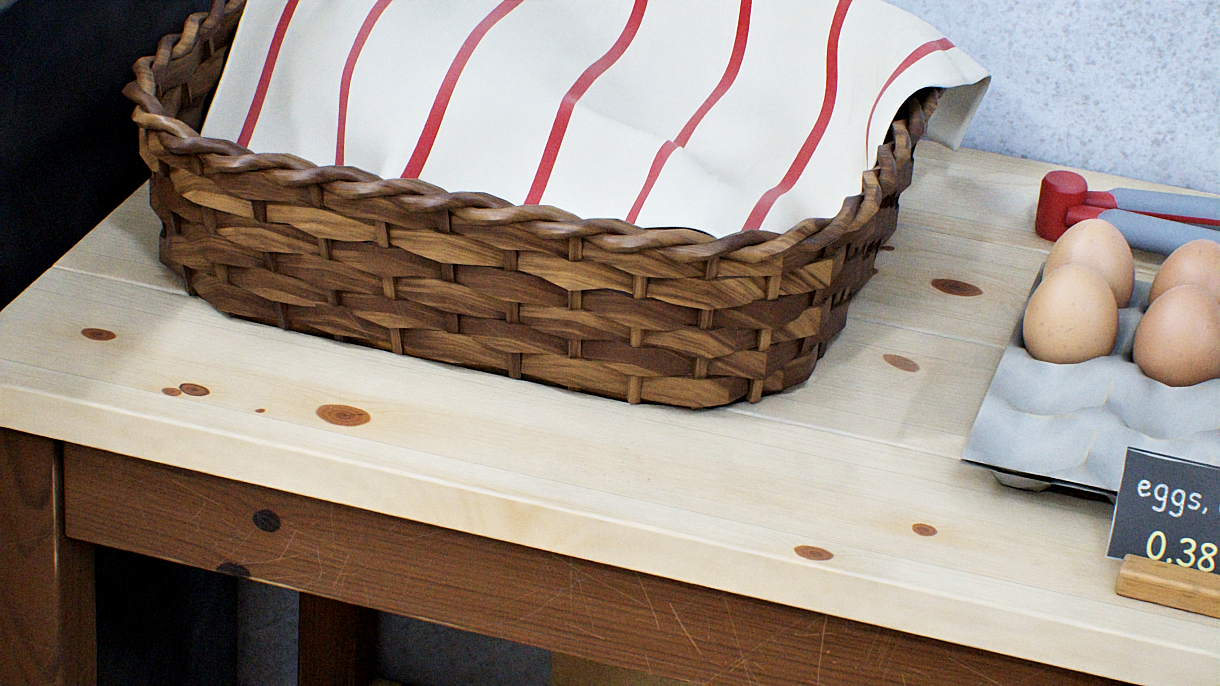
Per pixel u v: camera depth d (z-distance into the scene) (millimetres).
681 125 1472
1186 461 1203
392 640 1891
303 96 1478
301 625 1850
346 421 1301
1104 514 1274
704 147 1454
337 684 1862
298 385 1327
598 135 1435
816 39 1497
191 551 1347
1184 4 1540
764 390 1345
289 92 1488
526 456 1285
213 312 1383
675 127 1471
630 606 1285
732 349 1309
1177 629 1198
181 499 1335
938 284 1460
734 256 1275
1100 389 1336
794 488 1276
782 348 1326
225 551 1341
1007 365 1349
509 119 1431
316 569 1329
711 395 1322
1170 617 1205
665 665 1294
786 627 1265
